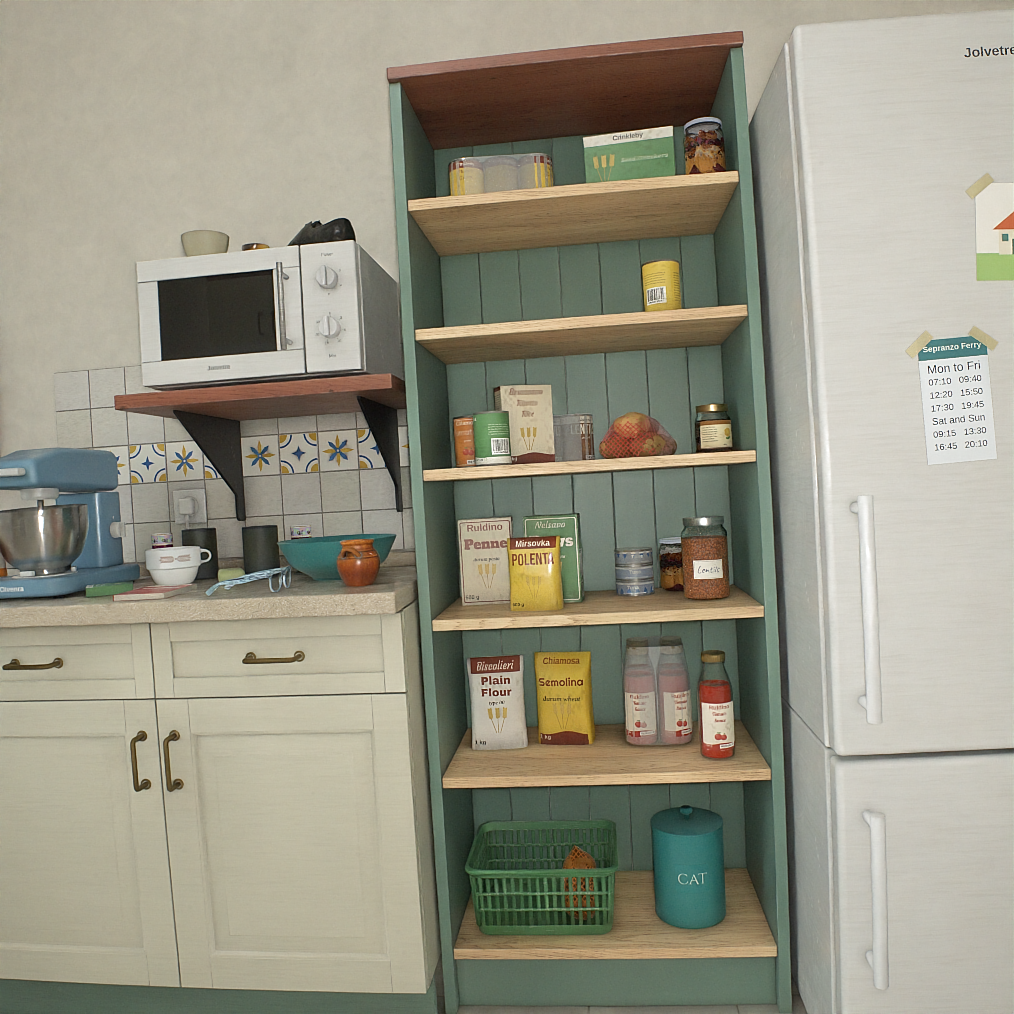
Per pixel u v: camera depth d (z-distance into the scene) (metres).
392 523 2.014
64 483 1.783
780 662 1.653
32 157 2.099
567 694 1.817
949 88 1.234
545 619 1.630
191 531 1.945
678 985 1.644
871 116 1.247
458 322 1.980
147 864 1.595
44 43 2.089
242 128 2.039
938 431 1.247
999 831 1.251
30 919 1.627
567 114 1.826
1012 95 1.225
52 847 1.617
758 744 1.717
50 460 1.737
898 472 1.256
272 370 1.630
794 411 1.428
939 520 1.251
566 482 1.962
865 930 1.275
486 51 1.973
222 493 2.057
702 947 1.614
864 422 1.259
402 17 1.992
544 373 1.962
